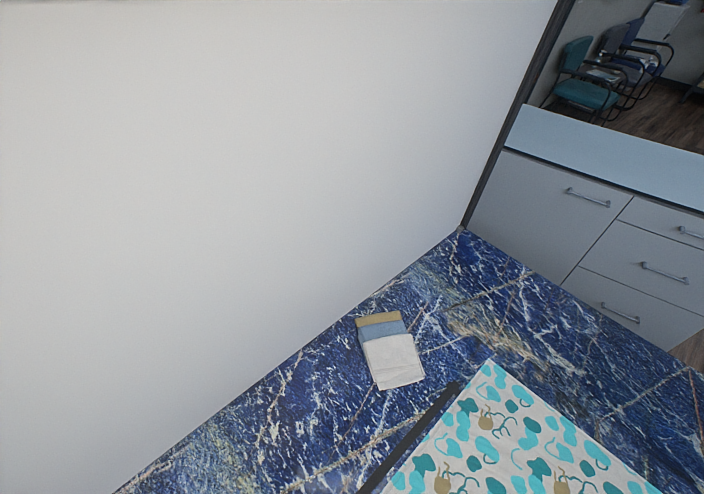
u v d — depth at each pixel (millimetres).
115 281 392
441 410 792
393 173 698
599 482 729
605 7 3776
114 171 326
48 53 254
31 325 354
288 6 356
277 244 562
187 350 551
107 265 374
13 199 286
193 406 657
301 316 764
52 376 405
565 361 916
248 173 439
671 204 1516
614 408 843
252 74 369
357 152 575
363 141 570
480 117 845
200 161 383
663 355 965
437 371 857
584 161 1678
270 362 783
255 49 356
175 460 671
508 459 737
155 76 307
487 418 790
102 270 373
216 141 383
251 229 500
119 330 434
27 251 314
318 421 747
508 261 1152
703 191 1596
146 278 419
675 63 5460
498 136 1002
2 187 277
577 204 1692
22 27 239
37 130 272
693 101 5248
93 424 496
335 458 702
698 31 5191
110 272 381
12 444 421
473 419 785
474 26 611
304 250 627
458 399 813
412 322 947
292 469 681
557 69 3851
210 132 372
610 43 4199
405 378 829
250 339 667
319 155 514
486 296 1039
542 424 796
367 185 654
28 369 380
